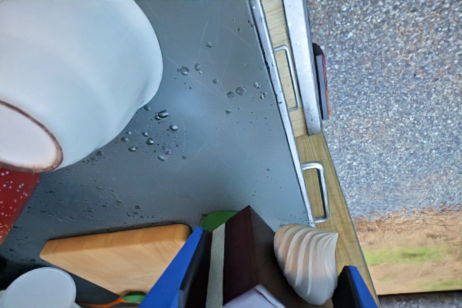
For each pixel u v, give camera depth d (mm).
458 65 1077
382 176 1626
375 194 1772
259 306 92
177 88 166
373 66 1084
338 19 951
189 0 128
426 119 1286
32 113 89
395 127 1328
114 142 203
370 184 1689
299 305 104
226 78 160
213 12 132
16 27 90
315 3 914
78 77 99
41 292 389
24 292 379
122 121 128
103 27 112
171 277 89
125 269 354
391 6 917
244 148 205
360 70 1098
